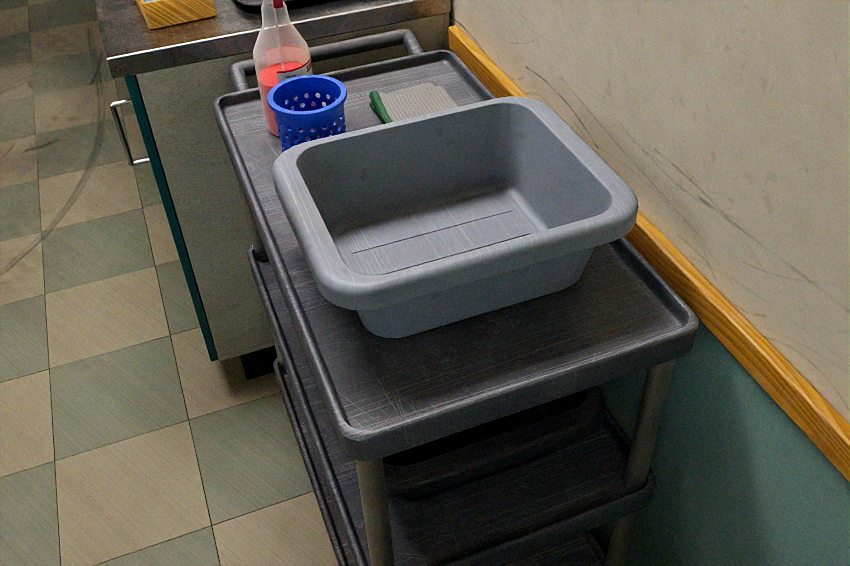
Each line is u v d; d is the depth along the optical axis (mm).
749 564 1096
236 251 1767
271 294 1554
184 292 2299
